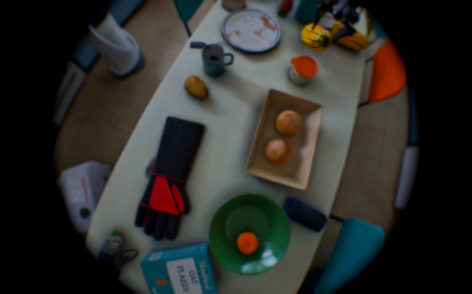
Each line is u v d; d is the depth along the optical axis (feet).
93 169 3.088
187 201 1.662
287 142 1.768
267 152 1.743
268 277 1.584
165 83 1.965
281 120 1.788
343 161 1.888
